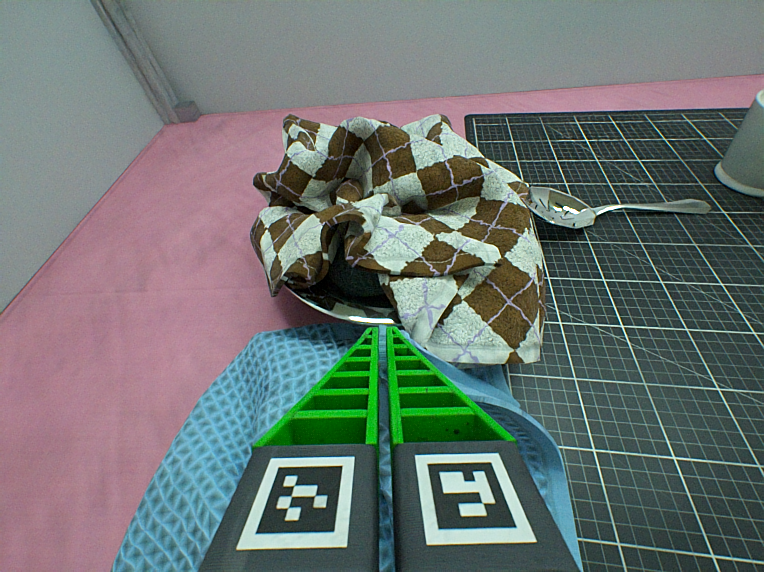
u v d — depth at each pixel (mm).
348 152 266
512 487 54
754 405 234
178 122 589
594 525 200
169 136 564
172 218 421
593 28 498
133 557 195
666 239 336
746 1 472
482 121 512
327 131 349
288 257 230
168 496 205
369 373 91
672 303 290
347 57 532
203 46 522
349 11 485
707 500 203
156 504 205
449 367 188
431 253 201
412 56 530
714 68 539
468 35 507
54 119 403
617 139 454
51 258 391
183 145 540
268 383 230
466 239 199
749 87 521
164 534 196
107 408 270
